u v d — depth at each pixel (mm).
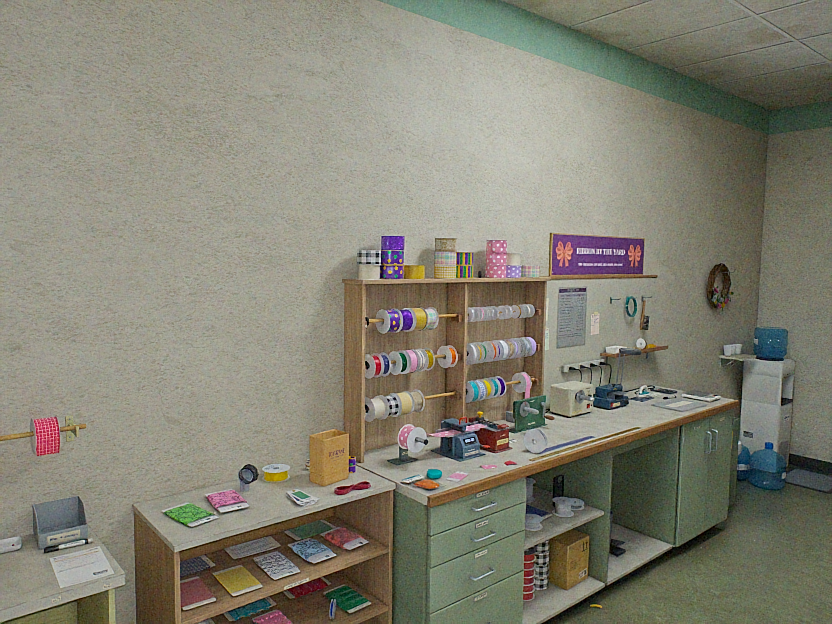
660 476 3860
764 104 5520
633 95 4256
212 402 2488
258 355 2602
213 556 2482
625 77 4178
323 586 2721
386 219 2980
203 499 2363
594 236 4054
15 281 2029
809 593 3474
